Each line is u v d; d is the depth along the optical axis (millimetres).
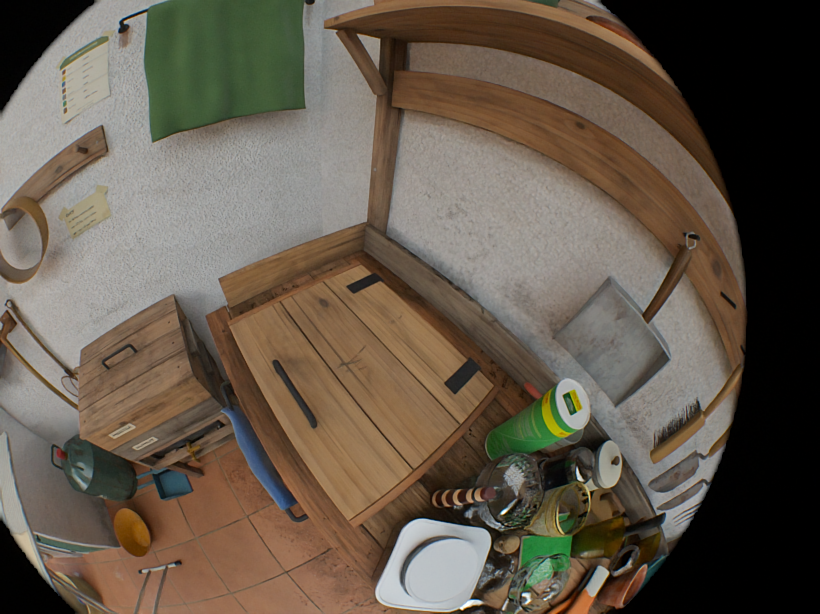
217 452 1044
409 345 443
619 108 91
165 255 622
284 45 339
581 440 290
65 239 344
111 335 567
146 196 475
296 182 755
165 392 488
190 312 808
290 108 487
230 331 472
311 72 500
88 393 428
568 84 139
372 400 374
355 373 404
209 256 731
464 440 346
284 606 546
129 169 394
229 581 595
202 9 158
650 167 88
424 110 340
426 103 328
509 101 217
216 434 758
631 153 106
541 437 219
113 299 560
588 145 159
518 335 451
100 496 537
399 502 286
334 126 612
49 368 430
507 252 402
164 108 308
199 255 705
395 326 471
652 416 175
